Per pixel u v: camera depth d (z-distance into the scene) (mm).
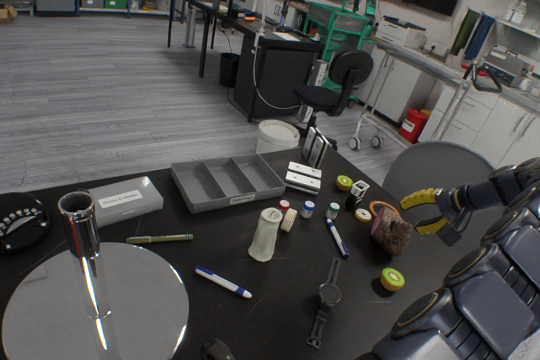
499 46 2868
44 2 4213
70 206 381
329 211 848
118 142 2214
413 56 2415
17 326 437
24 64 2931
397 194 1374
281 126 2433
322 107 2400
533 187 279
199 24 5742
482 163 1166
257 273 665
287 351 543
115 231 669
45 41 3553
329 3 4476
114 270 560
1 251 541
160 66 3581
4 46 3216
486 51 3018
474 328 194
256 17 3225
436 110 2981
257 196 842
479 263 213
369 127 3460
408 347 191
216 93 3289
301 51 2815
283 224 756
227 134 2644
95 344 450
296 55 2808
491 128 2604
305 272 695
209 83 3471
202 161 893
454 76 2164
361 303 659
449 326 192
